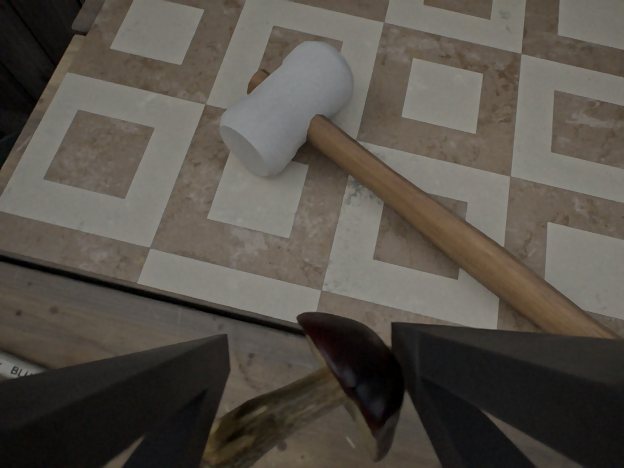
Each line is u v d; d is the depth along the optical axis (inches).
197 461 3.47
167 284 12.59
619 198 14.37
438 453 3.45
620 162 14.84
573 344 2.46
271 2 16.34
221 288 12.64
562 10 17.03
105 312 12.31
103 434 2.18
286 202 13.66
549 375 2.00
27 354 11.83
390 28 16.24
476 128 14.97
